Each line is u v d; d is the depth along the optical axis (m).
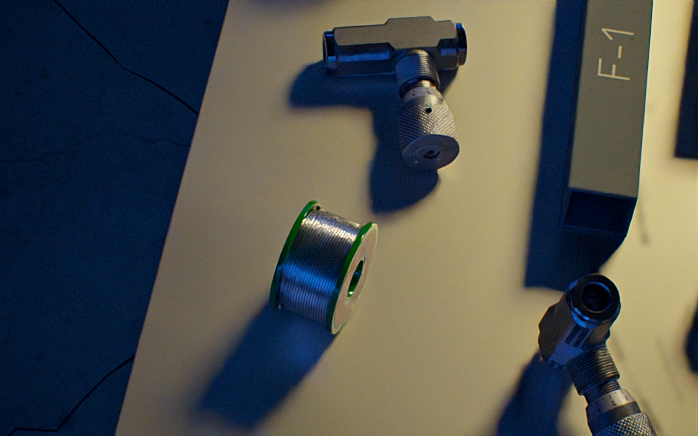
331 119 1.156
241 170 1.133
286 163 1.137
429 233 1.114
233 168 1.133
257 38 1.187
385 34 1.158
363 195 1.127
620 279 1.102
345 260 1.028
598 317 0.990
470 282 1.097
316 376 1.060
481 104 1.167
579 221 1.119
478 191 1.131
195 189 1.124
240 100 1.161
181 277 1.091
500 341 1.076
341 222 1.048
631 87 1.128
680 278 1.104
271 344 1.069
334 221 1.047
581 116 1.115
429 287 1.094
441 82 1.174
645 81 1.131
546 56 1.189
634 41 1.147
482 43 1.192
